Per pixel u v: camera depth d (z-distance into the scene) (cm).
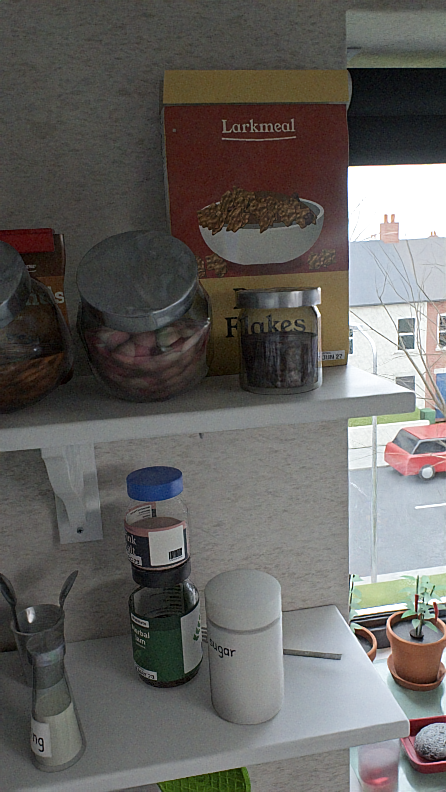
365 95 71.7
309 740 53.1
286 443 68.4
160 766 51.1
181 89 52.4
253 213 55.9
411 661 98.8
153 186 60.3
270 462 68.5
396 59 75.6
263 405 46.2
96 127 58.3
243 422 45.9
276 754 52.7
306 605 73.1
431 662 98.5
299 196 56.3
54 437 43.7
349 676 60.6
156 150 59.7
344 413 47.1
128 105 58.4
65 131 58.0
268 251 56.8
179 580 58.3
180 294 42.8
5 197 58.3
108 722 56.2
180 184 54.3
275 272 57.3
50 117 57.5
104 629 69.3
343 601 73.9
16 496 64.4
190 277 43.8
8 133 57.2
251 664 53.4
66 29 56.2
